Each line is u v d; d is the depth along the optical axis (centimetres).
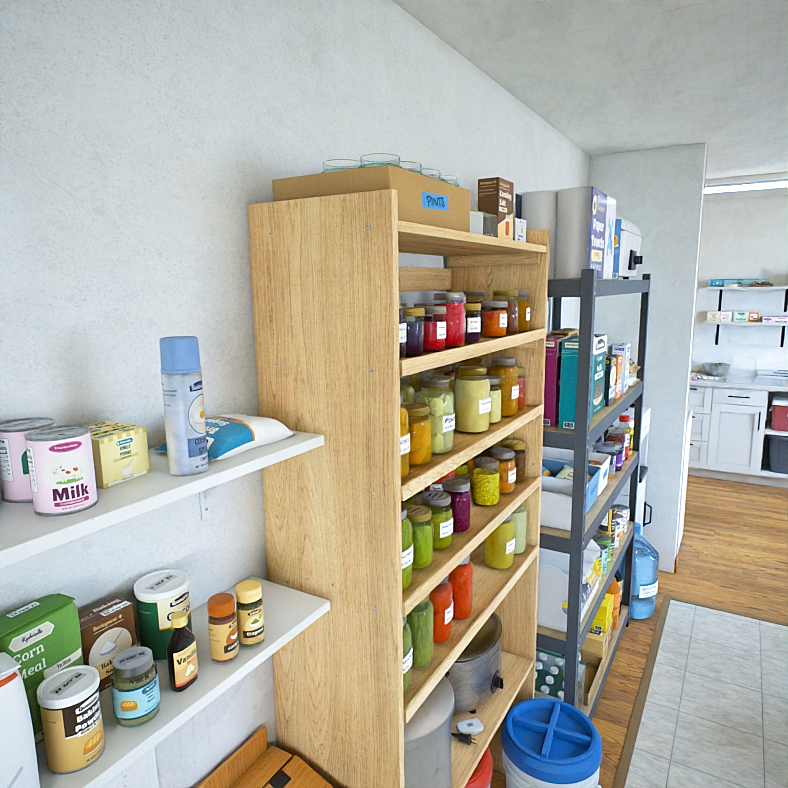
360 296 107.7
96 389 94.1
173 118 102.5
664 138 312.9
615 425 335.1
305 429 119.5
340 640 123.8
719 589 347.5
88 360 92.6
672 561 367.1
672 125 287.2
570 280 182.9
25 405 84.9
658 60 203.1
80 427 77.8
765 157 364.1
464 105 201.2
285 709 136.1
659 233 341.9
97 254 92.5
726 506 475.8
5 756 66.3
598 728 240.1
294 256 114.0
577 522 193.8
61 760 75.6
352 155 148.2
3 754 66.1
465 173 206.1
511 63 204.1
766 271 541.2
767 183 420.4
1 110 79.3
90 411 93.5
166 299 104.1
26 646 78.7
